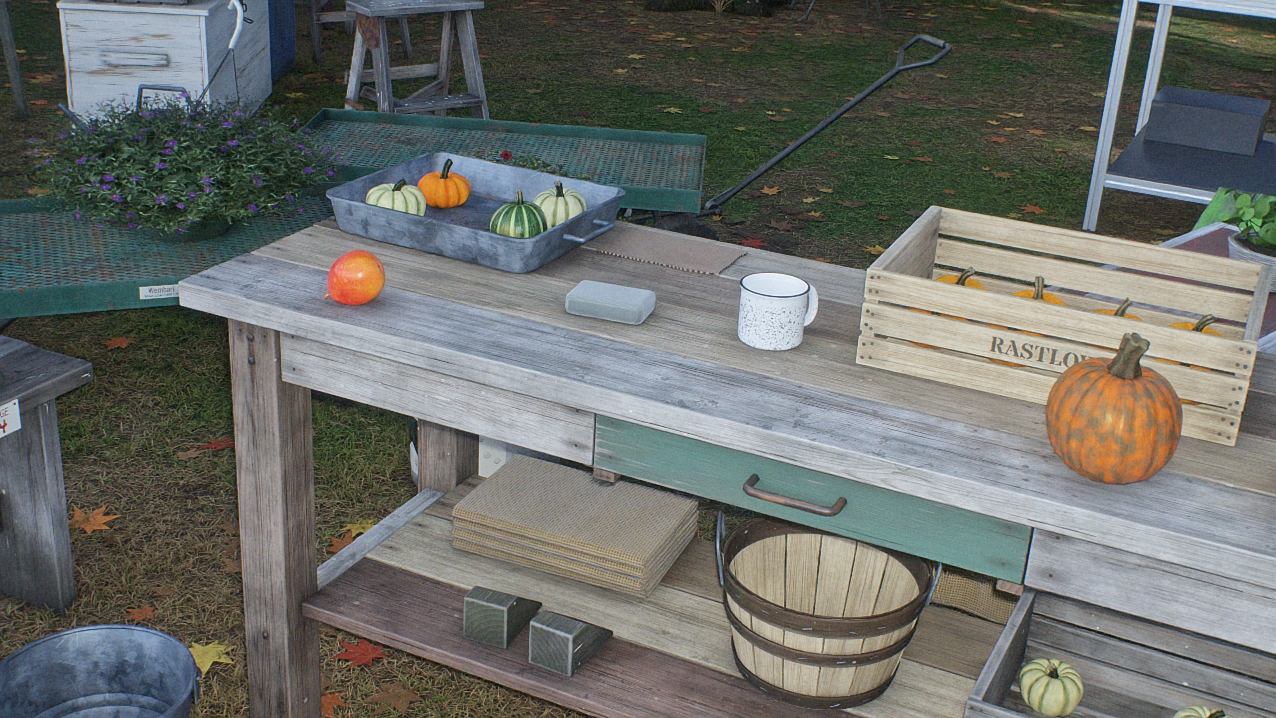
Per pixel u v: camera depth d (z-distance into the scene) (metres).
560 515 2.395
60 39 7.011
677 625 2.254
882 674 2.078
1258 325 1.766
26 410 2.506
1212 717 1.996
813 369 1.903
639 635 2.224
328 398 3.554
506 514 2.389
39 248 3.520
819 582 2.267
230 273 2.101
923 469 1.665
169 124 3.477
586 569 2.326
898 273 1.869
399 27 7.690
